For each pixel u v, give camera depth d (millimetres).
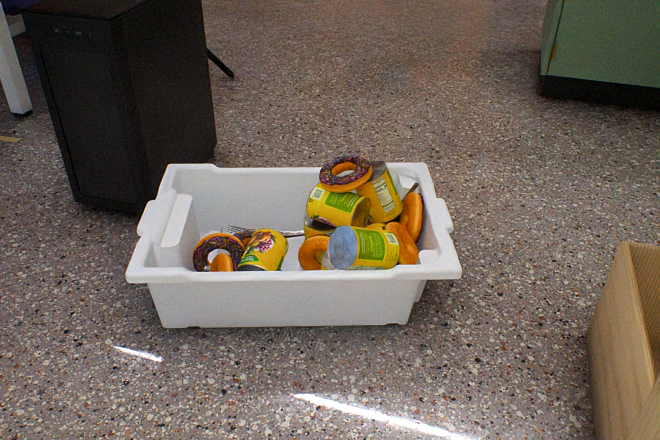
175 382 968
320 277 963
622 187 1491
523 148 1658
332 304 1034
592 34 1770
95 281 1171
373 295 1021
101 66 1140
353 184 1090
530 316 1105
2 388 953
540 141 1695
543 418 919
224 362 1004
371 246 975
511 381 978
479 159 1602
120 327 1068
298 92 1967
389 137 1704
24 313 1095
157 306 1024
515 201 1431
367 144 1666
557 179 1520
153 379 972
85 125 1234
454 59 2248
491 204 1419
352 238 966
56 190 1446
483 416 921
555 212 1394
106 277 1181
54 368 988
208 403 934
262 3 2863
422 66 2182
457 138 1704
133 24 1148
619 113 1861
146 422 904
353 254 961
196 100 1452
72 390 952
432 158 1604
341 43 2386
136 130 1221
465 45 2385
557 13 1766
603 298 984
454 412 926
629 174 1546
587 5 1731
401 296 1025
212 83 2022
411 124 1776
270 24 2585
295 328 1072
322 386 965
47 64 1173
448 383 973
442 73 2126
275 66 2163
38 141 1656
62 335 1050
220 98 1918
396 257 1015
